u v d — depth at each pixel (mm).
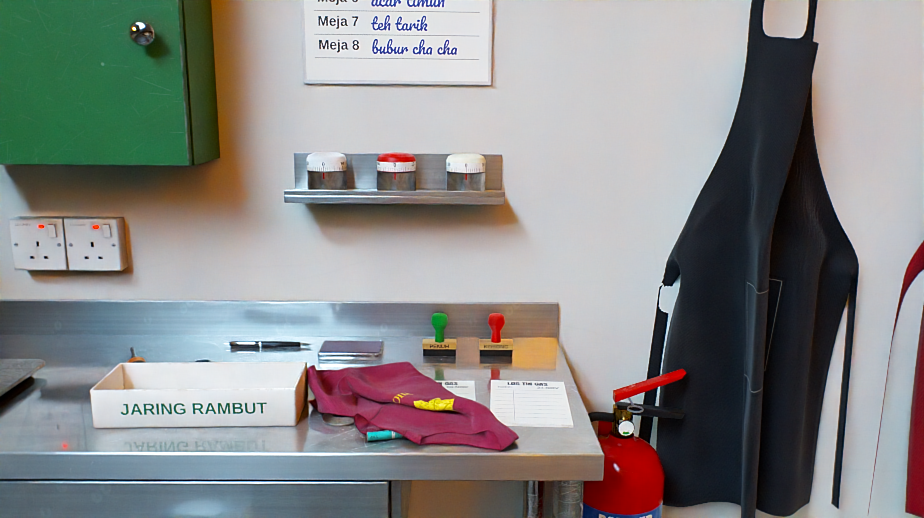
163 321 1329
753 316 1232
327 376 1113
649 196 1304
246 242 1312
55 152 1128
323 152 1238
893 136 1288
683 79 1263
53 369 1170
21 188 1287
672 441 1339
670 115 1276
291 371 1069
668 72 1261
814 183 1260
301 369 1069
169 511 928
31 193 1289
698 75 1262
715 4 1239
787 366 1291
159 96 1113
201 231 1307
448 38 1238
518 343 1312
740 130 1226
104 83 1108
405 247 1317
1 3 1083
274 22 1236
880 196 1310
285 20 1235
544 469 920
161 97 1113
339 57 1242
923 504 1340
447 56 1244
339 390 1059
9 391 1085
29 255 1279
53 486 919
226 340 1312
